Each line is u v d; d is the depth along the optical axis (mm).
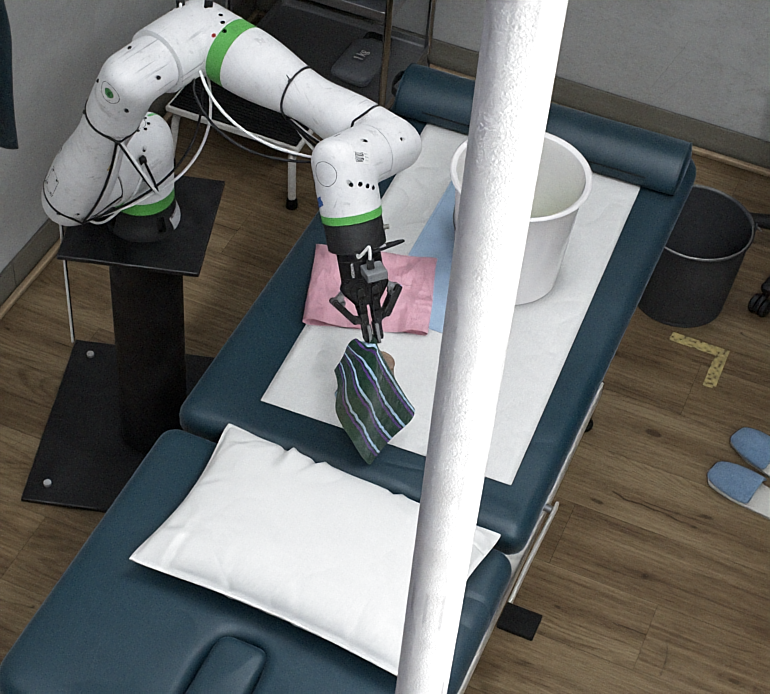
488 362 207
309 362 3186
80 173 3063
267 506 2807
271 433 3063
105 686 2671
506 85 175
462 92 3672
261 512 2798
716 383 4204
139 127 3268
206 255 4405
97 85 2881
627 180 3601
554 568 3775
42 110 4083
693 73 4676
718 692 3576
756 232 4611
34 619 2760
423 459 3043
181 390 3810
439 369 213
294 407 3106
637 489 3950
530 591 3726
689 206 4366
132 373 3712
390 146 2762
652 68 4720
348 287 2792
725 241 4372
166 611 2777
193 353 4159
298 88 2860
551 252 3231
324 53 4858
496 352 206
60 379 4070
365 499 2837
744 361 4265
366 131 2748
